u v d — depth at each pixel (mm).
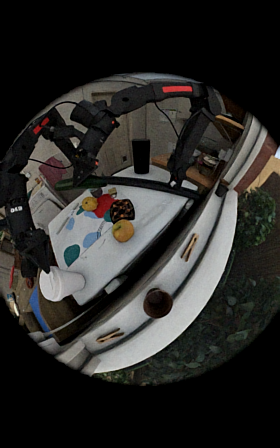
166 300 114
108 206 351
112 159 1662
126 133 1322
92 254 261
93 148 131
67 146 179
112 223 312
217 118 113
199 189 484
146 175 464
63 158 810
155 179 443
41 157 490
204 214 218
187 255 169
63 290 115
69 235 289
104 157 1377
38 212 661
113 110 71
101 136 118
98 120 84
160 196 378
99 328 96
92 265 244
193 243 171
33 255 69
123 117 937
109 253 264
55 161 654
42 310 76
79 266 239
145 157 370
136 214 332
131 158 1977
